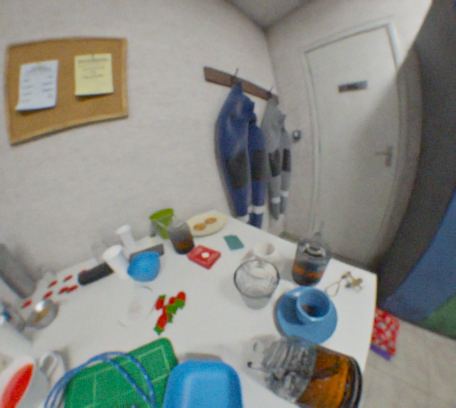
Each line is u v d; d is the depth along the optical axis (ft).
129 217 1.477
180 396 0.179
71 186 0.882
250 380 0.267
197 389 0.223
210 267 1.060
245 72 2.224
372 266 2.226
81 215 1.008
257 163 2.461
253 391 0.219
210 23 1.319
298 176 3.713
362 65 1.211
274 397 0.181
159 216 1.678
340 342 0.313
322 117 2.532
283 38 2.041
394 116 1.203
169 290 0.830
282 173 3.361
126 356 0.296
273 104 2.568
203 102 1.841
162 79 1.304
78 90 0.627
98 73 0.709
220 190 2.465
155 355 0.354
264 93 2.675
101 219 1.204
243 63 2.121
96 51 0.562
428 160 0.767
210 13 1.208
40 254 0.583
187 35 1.210
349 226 2.773
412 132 1.000
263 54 2.446
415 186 1.154
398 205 1.579
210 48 1.554
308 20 1.313
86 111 0.792
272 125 2.733
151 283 0.883
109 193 1.247
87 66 0.581
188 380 0.255
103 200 1.201
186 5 0.895
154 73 1.197
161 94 1.380
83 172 0.968
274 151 2.949
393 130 1.326
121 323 0.489
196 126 1.883
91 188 1.071
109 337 0.372
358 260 2.625
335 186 2.892
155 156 1.586
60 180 0.771
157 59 1.132
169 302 0.675
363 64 1.183
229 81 1.972
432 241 0.577
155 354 0.359
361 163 2.158
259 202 2.723
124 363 0.263
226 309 0.677
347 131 2.180
